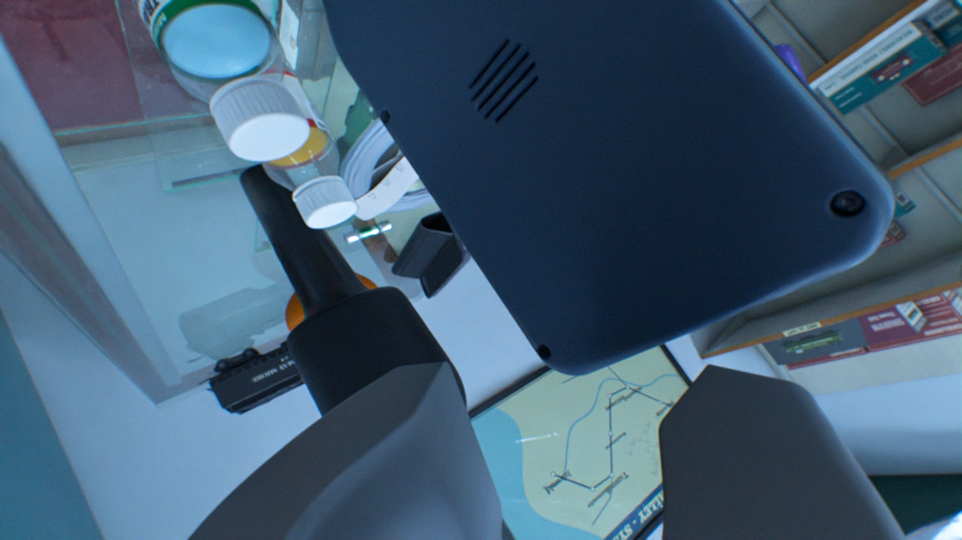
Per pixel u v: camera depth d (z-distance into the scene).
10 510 0.702
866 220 0.077
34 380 1.133
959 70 1.310
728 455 0.066
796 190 0.082
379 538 0.083
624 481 1.625
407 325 0.298
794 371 2.104
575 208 0.110
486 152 0.122
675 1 0.086
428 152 0.135
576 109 0.103
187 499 1.149
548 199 0.114
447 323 1.632
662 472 0.064
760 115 0.082
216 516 0.071
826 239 0.081
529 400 1.618
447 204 0.136
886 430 1.926
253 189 0.327
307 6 0.645
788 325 1.757
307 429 0.091
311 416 1.338
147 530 1.096
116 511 1.089
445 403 0.108
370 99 0.144
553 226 0.115
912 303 1.562
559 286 0.119
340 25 0.143
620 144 0.099
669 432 0.072
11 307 1.176
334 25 0.145
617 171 0.101
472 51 0.116
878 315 1.557
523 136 0.114
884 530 0.053
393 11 0.129
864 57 1.351
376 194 0.435
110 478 1.110
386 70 0.136
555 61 0.103
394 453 0.085
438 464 0.097
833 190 0.079
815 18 1.582
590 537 1.493
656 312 0.104
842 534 0.052
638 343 0.110
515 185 0.119
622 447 1.680
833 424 2.079
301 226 0.320
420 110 0.132
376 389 0.103
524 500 1.462
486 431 1.511
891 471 1.973
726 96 0.085
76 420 1.131
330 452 0.082
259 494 0.074
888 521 0.054
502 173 0.121
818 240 0.082
